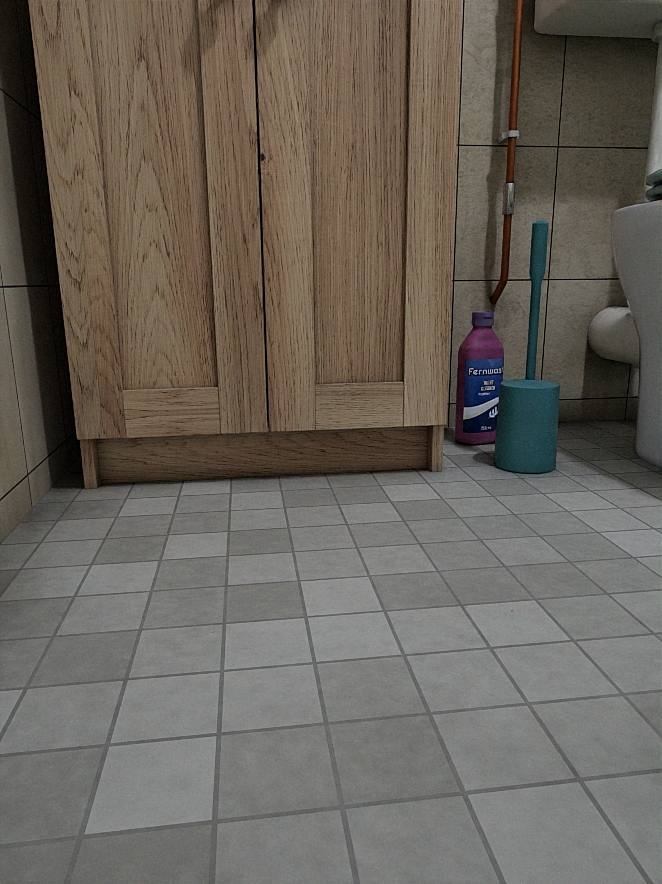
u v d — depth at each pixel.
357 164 0.901
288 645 0.552
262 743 0.436
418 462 1.062
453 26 0.867
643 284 1.001
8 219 0.847
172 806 0.384
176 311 0.917
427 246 0.934
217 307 0.916
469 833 0.363
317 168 0.895
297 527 0.816
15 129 0.889
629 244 1.001
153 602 0.629
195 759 0.422
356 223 0.920
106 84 0.836
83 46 0.816
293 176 0.886
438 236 0.932
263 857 0.350
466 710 0.467
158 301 0.911
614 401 1.395
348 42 0.862
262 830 0.367
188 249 0.899
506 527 0.808
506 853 0.350
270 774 0.408
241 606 0.619
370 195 0.914
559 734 0.441
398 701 0.478
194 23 0.833
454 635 0.565
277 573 0.688
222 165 0.871
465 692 0.487
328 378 0.970
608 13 1.084
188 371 0.940
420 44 0.867
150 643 0.558
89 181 0.854
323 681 0.502
